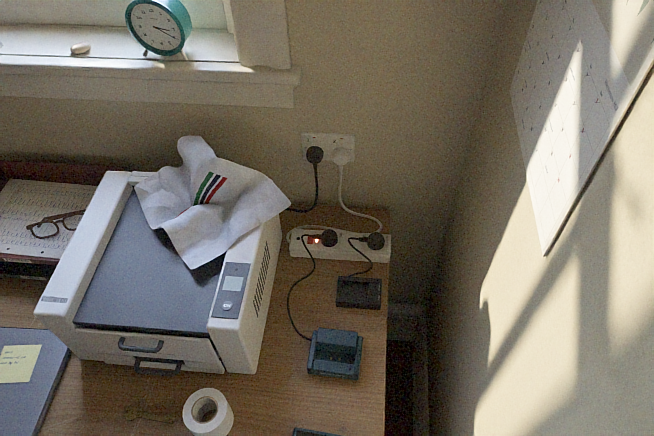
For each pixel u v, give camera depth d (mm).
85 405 940
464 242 1033
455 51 888
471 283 941
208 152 945
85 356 973
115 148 1176
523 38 700
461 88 948
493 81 864
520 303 641
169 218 985
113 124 1115
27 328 1025
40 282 1113
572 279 485
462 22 844
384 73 939
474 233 942
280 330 1023
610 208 417
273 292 1079
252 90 984
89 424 918
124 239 965
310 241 1112
